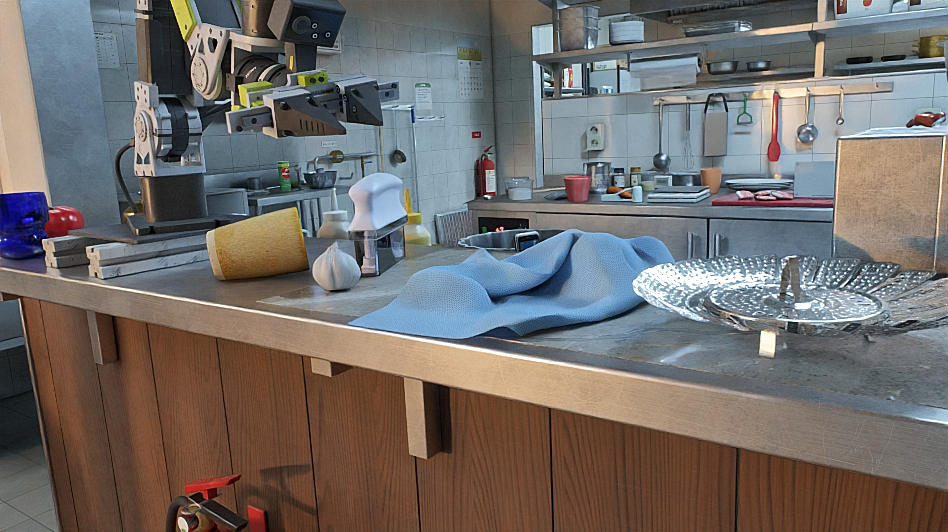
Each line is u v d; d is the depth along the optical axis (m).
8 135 1.382
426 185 5.923
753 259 0.628
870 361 0.473
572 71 7.199
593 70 8.223
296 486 1.054
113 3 3.676
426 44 5.791
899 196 0.742
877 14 2.563
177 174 1.025
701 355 0.501
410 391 0.836
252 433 1.095
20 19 1.262
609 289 0.627
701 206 2.475
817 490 0.617
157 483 1.298
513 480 0.812
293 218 0.842
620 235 2.685
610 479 0.737
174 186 1.021
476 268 0.730
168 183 1.017
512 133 6.618
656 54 3.338
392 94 0.784
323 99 0.735
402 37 5.543
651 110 3.217
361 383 0.930
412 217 1.125
